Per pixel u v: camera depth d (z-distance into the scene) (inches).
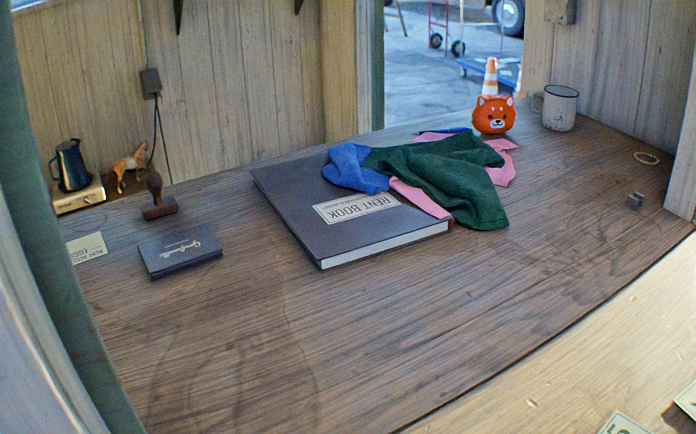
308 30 90.13
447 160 33.37
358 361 21.31
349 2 79.86
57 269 12.34
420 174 33.15
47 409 9.79
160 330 22.94
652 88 39.31
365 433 17.94
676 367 19.04
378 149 36.67
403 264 27.24
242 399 19.48
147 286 25.86
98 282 26.07
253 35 85.24
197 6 77.79
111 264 27.57
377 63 86.43
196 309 24.33
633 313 22.59
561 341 21.52
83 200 69.24
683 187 29.43
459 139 36.77
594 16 42.46
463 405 18.91
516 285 25.26
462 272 26.44
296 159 36.69
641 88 40.42
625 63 41.15
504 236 29.19
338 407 19.09
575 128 44.05
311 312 24.13
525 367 20.39
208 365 21.09
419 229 28.51
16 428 9.48
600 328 21.97
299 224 29.14
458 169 32.90
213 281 26.27
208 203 33.50
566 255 27.26
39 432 9.88
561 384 19.32
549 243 28.36
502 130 42.06
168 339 22.43
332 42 88.56
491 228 29.52
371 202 31.06
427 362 21.04
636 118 41.96
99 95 75.42
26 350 9.00
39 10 63.85
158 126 83.34
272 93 92.05
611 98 43.88
